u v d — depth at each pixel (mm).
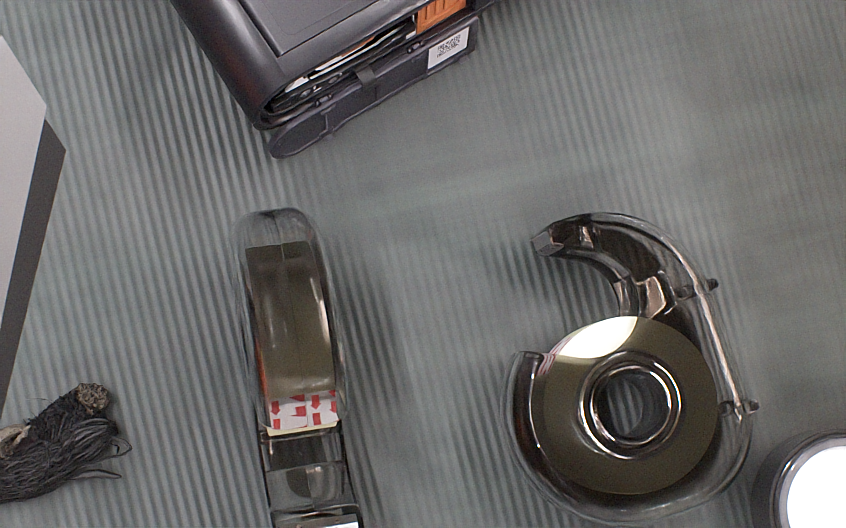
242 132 507
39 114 55
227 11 465
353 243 507
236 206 504
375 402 503
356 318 505
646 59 526
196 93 506
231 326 500
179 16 508
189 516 492
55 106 500
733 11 531
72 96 501
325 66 478
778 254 524
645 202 520
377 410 503
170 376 496
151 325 497
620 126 522
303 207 507
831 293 525
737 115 527
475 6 492
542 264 514
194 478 494
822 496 498
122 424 493
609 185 520
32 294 494
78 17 504
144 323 497
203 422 496
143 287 498
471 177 514
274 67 459
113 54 504
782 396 519
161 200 501
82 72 503
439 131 515
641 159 522
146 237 500
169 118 504
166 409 495
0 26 501
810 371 521
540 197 516
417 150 513
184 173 503
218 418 497
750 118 528
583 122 521
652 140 523
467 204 513
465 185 514
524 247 514
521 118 518
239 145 506
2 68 53
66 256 496
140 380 495
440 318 508
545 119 519
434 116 515
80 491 489
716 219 523
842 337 524
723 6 531
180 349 497
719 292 520
